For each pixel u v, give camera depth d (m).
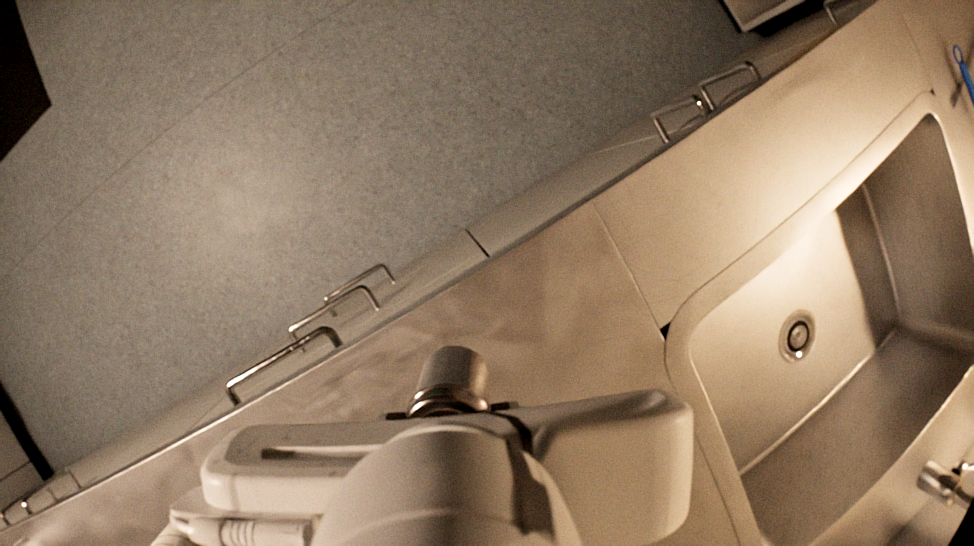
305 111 1.303
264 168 1.314
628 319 0.407
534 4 1.268
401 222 1.311
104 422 1.376
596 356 0.410
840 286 0.598
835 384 0.607
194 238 1.331
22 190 1.343
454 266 0.717
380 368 0.416
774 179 0.396
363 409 0.418
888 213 0.552
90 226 1.340
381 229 1.314
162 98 1.312
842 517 0.411
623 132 1.111
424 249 1.313
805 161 0.394
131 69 1.310
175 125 1.315
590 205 0.403
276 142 1.309
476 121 1.291
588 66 1.273
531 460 0.147
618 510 0.163
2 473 1.145
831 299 0.600
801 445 0.574
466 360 0.296
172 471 0.429
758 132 0.394
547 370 0.412
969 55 0.372
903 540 0.392
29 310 1.365
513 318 0.410
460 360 0.294
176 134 1.316
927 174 0.439
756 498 0.552
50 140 1.331
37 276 1.357
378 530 0.099
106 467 0.757
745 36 1.249
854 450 0.483
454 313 0.412
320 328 0.511
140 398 1.365
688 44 1.259
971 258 0.393
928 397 0.435
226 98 1.307
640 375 0.410
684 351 0.406
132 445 0.867
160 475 0.430
